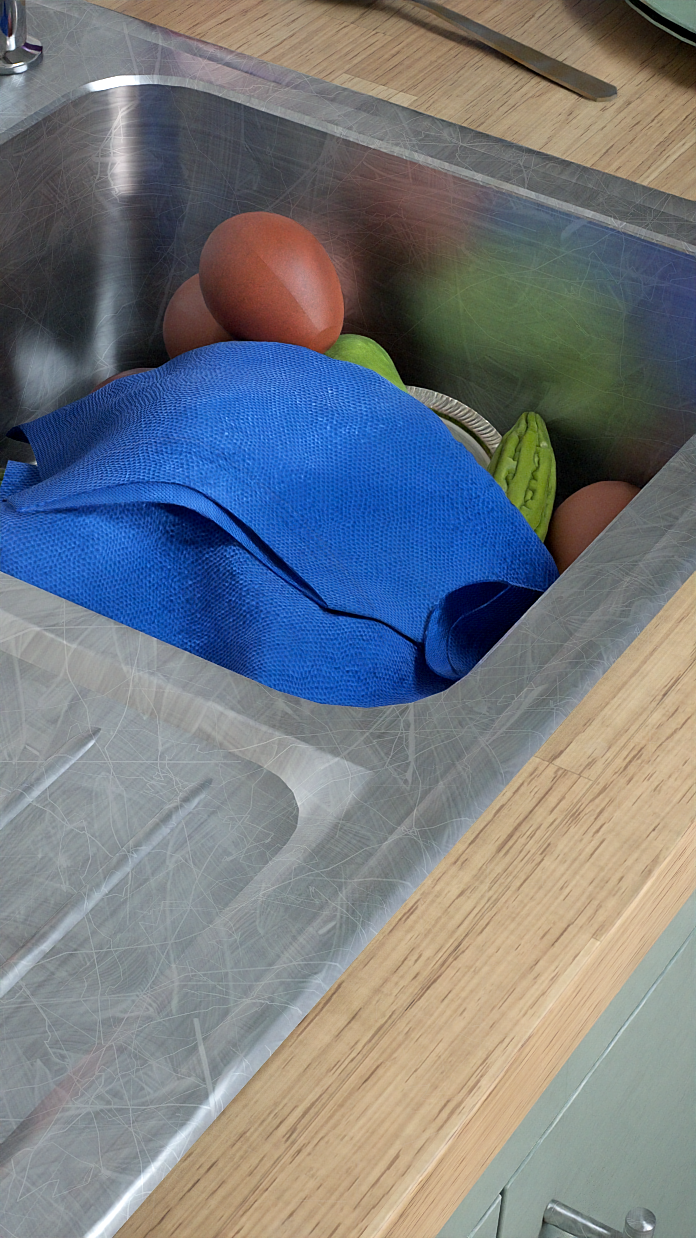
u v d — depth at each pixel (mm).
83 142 1284
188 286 1282
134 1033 796
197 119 1292
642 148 1262
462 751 906
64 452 1219
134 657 935
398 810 880
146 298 1345
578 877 864
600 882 862
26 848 865
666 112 1292
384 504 1153
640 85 1313
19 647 943
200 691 923
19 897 847
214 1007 806
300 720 914
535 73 1317
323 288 1215
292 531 1133
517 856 870
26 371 1303
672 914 905
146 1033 796
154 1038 794
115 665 931
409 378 1297
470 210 1236
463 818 878
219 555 1123
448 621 1138
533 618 966
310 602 1113
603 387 1242
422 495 1161
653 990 1092
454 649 1134
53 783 890
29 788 884
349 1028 805
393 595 1136
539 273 1232
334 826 872
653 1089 1155
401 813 879
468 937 839
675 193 1229
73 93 1269
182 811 881
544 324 1243
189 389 1152
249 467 1135
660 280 1201
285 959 823
